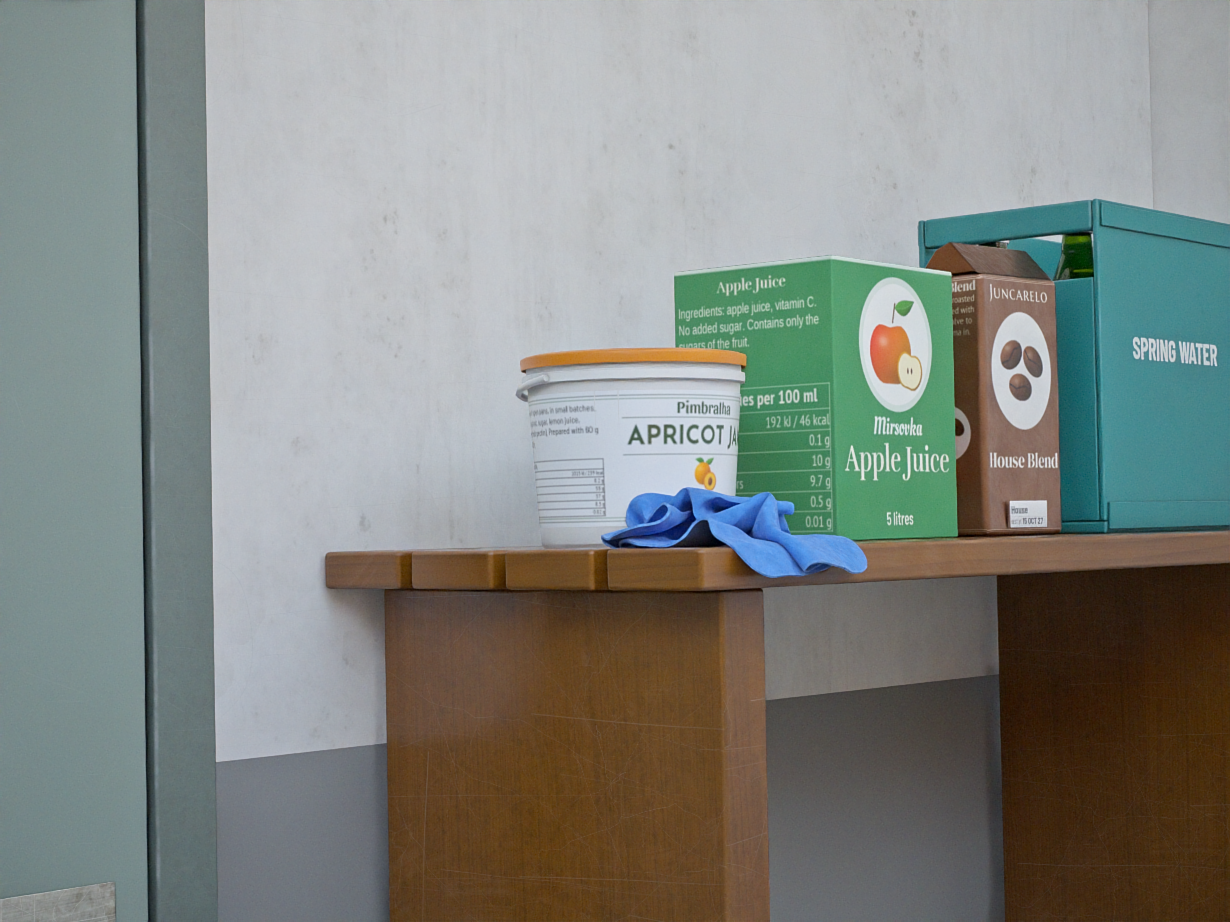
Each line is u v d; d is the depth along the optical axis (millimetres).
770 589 2244
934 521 1946
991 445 2024
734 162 2224
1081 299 2148
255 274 1776
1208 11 2796
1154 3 2847
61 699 1571
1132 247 2186
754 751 1610
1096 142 2744
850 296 1855
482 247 1962
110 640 1602
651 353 1680
